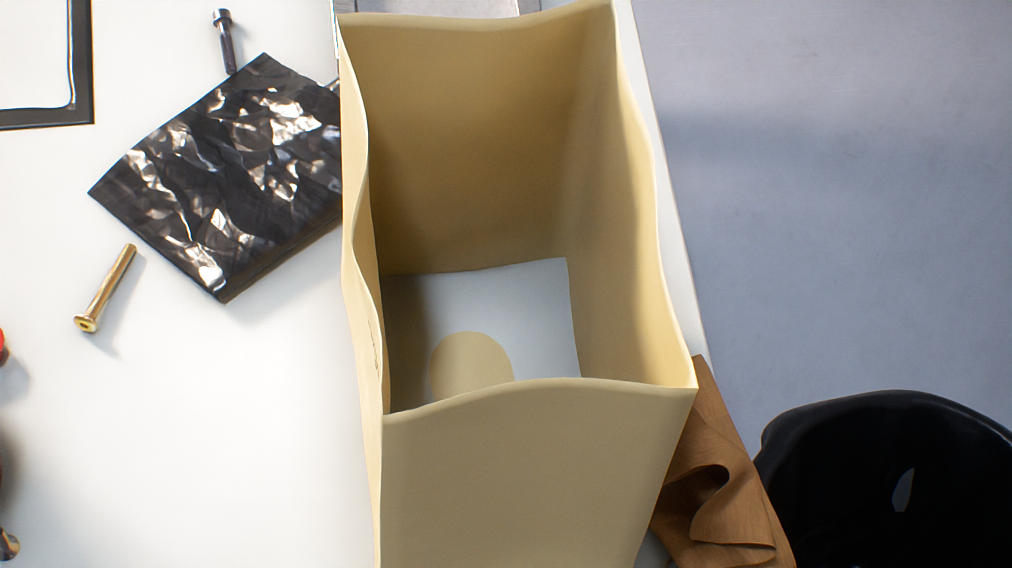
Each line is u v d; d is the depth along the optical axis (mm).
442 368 1028
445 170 946
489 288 1059
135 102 1112
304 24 1152
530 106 908
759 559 969
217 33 1144
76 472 983
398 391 1020
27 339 1023
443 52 857
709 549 961
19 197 1071
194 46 1137
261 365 1023
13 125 1096
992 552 1696
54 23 1140
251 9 1155
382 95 889
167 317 1036
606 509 862
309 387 1018
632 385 743
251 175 1071
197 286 1047
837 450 1707
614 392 750
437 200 975
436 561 895
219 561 961
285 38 1145
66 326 1029
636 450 799
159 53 1133
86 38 1134
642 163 823
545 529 888
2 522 965
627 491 840
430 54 858
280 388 1017
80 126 1100
